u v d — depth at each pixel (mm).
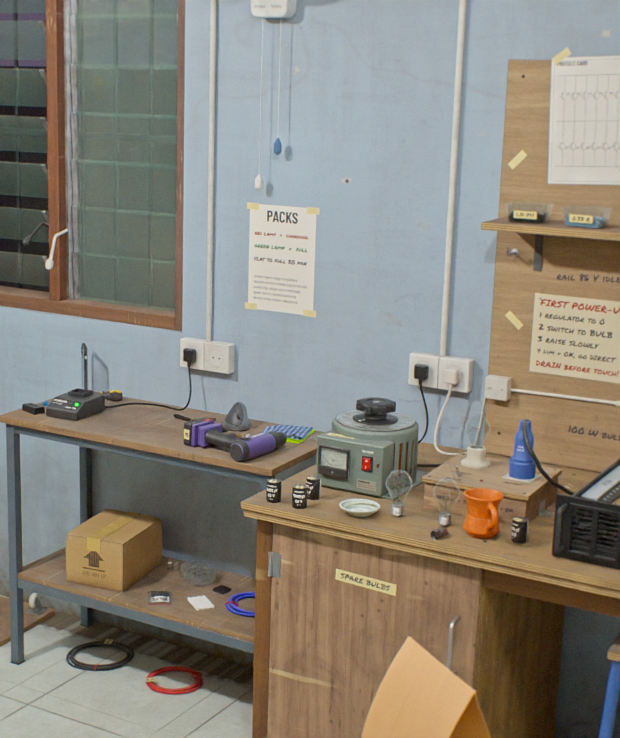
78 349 4570
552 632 3639
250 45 3990
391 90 3778
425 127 3745
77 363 4584
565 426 3675
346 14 3807
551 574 2979
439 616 3194
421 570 3196
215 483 4370
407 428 3478
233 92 4052
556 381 3664
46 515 4797
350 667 3357
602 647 3762
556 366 3653
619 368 3561
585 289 3572
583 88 3472
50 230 4564
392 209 3847
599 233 3353
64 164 4519
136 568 4282
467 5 3614
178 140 4218
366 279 3934
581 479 3592
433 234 3794
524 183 3605
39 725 4041
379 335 3947
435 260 3806
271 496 3380
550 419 3695
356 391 4024
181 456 3886
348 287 3971
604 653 3762
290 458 3826
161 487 4493
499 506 3251
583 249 3554
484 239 3716
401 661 1932
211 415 4265
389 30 3747
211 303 4229
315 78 3897
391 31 3744
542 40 3524
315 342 4067
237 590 4239
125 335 4450
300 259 4038
